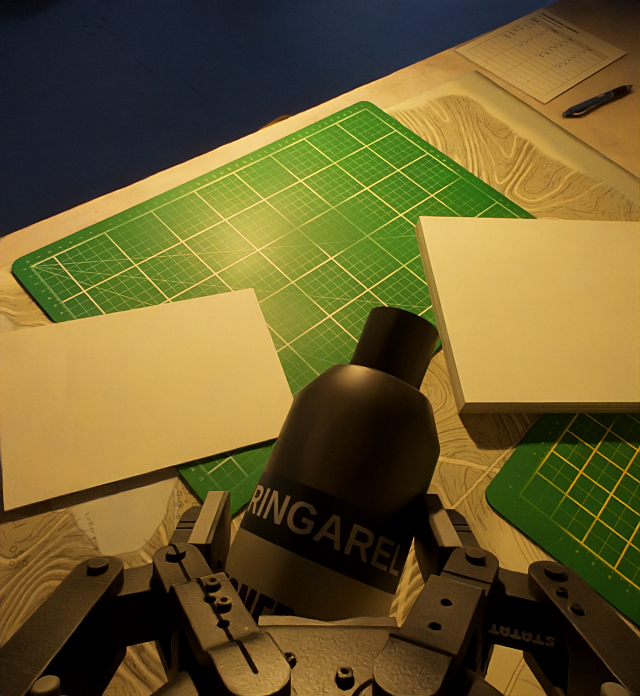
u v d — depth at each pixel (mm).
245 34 2597
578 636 130
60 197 1910
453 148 693
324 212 603
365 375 201
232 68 2438
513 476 457
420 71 781
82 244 542
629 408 495
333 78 2480
